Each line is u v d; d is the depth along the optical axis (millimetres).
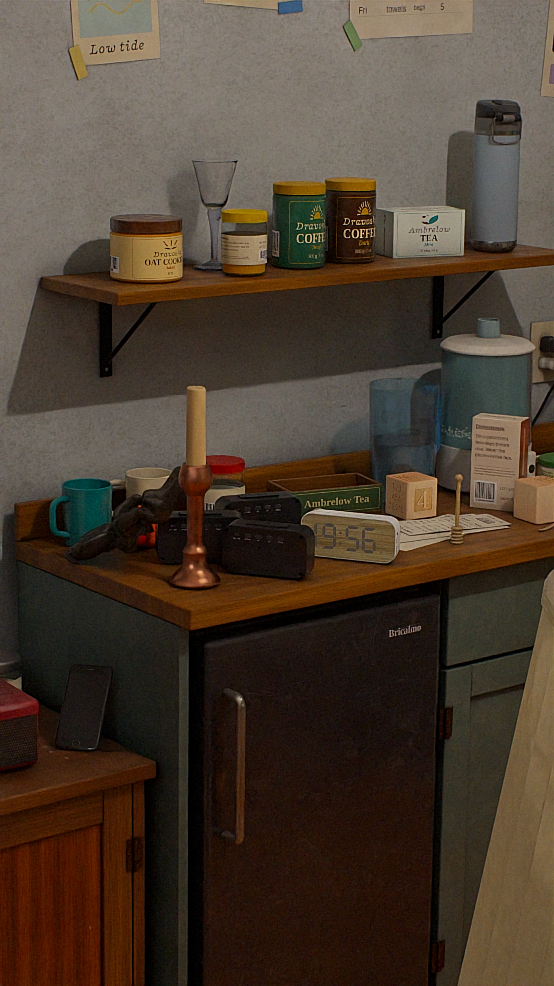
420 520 3591
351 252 3600
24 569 3444
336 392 3829
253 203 3640
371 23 3717
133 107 3460
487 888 763
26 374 3433
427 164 3856
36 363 3441
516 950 722
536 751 729
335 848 3365
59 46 3356
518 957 722
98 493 3384
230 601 3131
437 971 3572
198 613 3095
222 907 3247
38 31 3329
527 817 732
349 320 3815
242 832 3186
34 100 3348
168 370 3599
